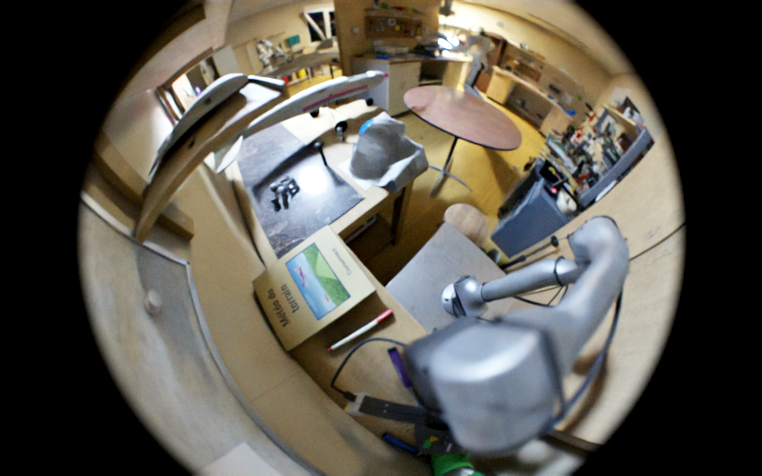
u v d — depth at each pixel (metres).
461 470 0.097
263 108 0.113
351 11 0.815
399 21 1.151
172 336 0.066
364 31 1.155
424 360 0.105
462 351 0.065
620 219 0.210
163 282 0.090
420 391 0.097
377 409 0.157
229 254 0.317
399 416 0.145
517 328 0.056
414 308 0.511
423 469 0.130
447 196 1.539
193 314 0.117
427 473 0.116
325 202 0.556
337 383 0.257
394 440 0.187
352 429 0.189
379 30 1.190
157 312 0.061
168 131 0.163
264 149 0.698
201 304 0.149
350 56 1.415
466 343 0.071
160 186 0.078
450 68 1.731
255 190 0.589
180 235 0.158
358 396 0.182
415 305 0.514
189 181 0.252
